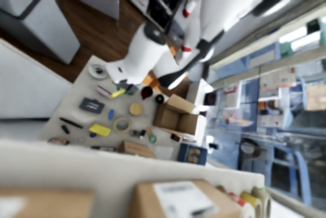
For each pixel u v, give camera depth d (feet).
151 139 2.270
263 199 1.226
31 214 0.265
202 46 0.803
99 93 1.768
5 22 2.108
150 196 0.450
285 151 8.735
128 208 0.493
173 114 2.651
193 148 2.799
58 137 1.455
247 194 1.159
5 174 0.307
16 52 1.410
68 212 0.304
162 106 2.139
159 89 5.771
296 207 2.347
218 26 0.720
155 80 3.620
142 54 0.730
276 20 4.618
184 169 0.712
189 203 0.474
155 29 0.698
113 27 4.587
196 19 1.551
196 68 7.740
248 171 10.007
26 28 2.109
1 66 1.321
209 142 4.325
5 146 0.310
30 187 0.332
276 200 2.628
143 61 0.782
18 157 0.322
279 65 3.796
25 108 1.904
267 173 8.884
